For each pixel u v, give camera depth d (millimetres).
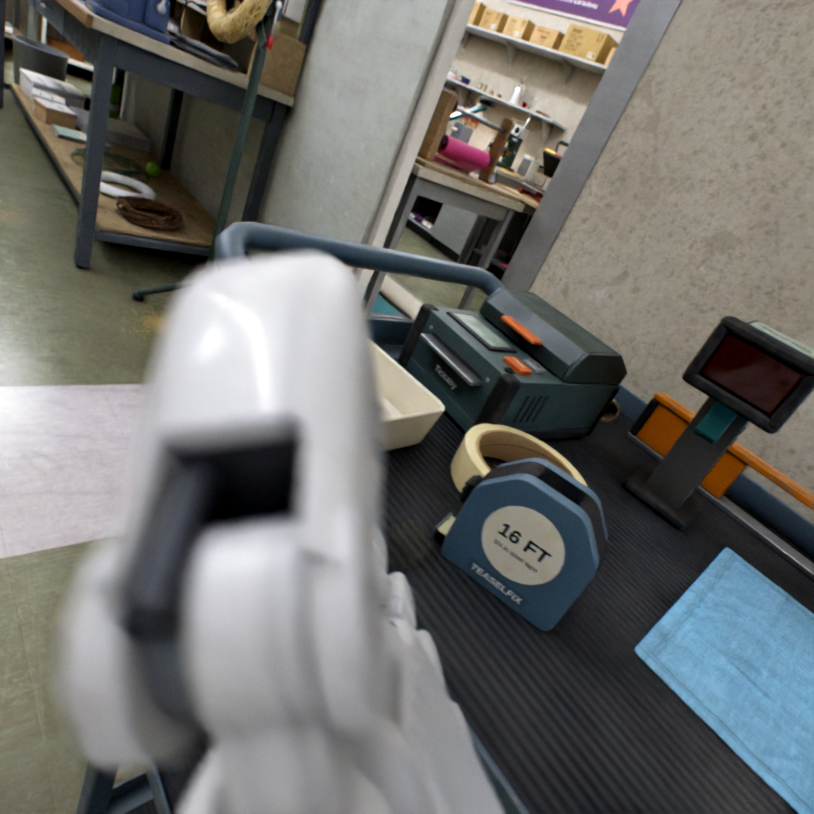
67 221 2508
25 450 1336
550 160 4597
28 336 1705
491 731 222
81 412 1522
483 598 285
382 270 568
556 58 4848
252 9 1493
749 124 563
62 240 2332
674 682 287
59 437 1414
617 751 238
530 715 236
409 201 2040
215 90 2106
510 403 401
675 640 317
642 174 644
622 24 4498
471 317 473
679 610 344
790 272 543
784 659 345
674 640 317
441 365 443
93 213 2098
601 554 265
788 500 552
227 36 1570
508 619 279
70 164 2634
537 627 281
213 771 57
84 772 864
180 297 51
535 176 5166
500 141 2258
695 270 606
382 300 2553
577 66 4760
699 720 273
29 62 3579
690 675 297
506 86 5359
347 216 2076
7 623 998
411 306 2651
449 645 250
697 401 611
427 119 1837
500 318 483
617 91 660
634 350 660
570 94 4870
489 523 279
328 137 2143
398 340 525
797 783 263
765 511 528
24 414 1432
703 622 343
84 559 1161
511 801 190
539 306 494
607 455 507
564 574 266
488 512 278
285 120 2364
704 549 428
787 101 540
